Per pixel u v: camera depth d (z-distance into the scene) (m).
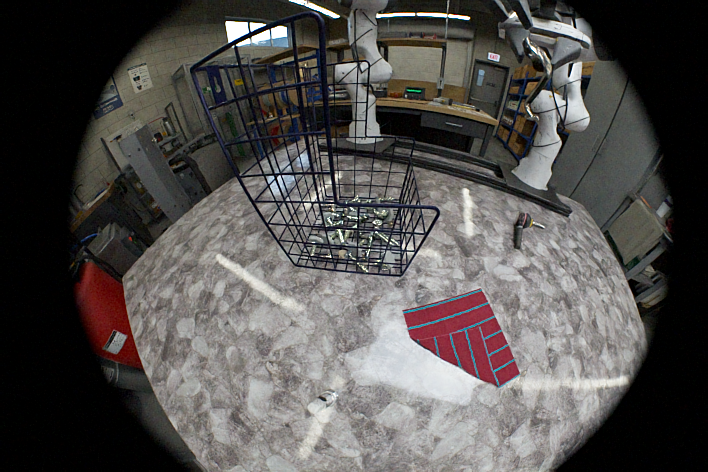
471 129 1.049
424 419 0.166
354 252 0.372
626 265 0.446
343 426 0.161
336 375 0.218
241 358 0.218
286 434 0.142
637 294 0.470
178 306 0.261
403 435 0.150
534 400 0.146
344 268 0.360
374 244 0.396
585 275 0.298
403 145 0.842
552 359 0.186
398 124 1.892
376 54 0.494
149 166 0.533
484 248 0.390
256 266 0.358
